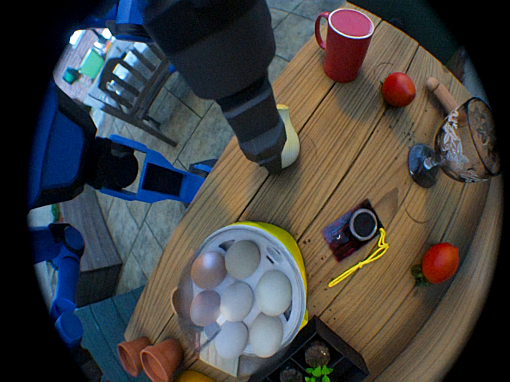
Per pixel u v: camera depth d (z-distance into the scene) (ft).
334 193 0.858
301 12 4.163
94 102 2.029
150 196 1.485
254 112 0.431
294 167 0.923
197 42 0.237
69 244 0.882
